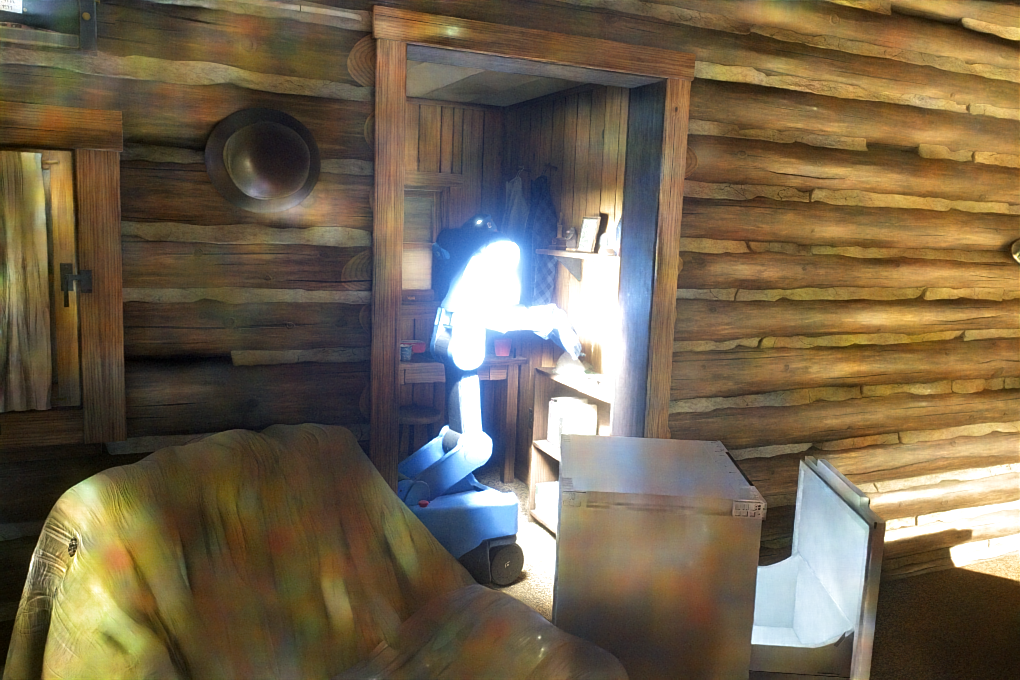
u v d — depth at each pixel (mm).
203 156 2176
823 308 3153
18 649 1418
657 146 2731
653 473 2250
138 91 2062
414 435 4873
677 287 2873
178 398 2198
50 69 1996
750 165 2902
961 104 3355
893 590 3443
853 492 2197
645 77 2657
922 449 3517
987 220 3477
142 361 2219
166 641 1470
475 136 4768
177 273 2160
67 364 2043
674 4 2699
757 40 2852
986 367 3606
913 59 3191
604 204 3809
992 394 3664
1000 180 3472
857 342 3300
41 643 1470
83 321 2045
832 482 2361
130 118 2059
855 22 3012
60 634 1422
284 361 2337
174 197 2124
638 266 2849
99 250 2038
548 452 3850
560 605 2111
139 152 2105
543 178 4206
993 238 3496
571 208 4103
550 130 4296
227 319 2222
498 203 4889
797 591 2606
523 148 4603
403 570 1890
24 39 1866
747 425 3062
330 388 2367
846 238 3156
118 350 2088
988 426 3709
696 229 2849
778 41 2898
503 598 1851
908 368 3395
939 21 3286
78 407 2089
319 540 1762
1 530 2091
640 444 2547
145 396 2163
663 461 2370
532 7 2477
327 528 1772
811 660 2133
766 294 3051
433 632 1763
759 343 3088
